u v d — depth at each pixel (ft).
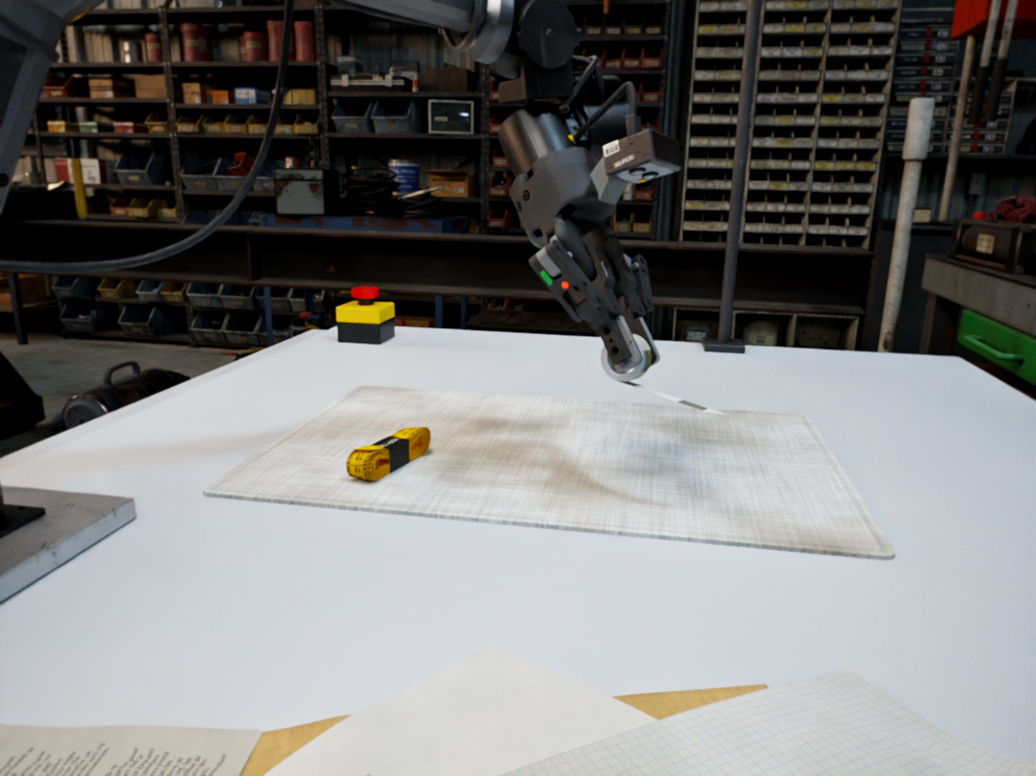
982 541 1.808
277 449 2.273
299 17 14.459
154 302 15.455
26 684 1.227
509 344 3.877
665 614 1.469
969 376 3.428
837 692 1.245
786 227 12.885
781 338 14.361
